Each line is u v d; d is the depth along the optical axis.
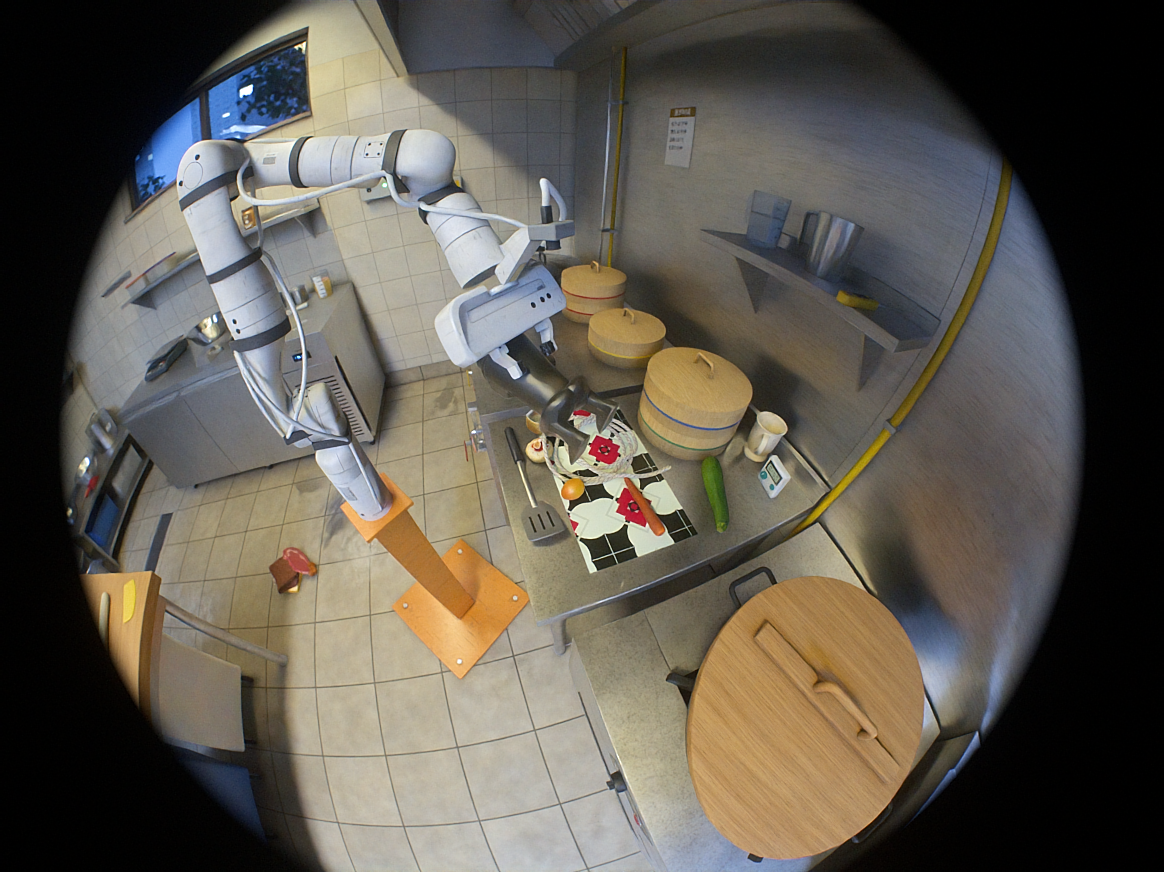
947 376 0.369
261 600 1.113
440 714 0.936
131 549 1.000
